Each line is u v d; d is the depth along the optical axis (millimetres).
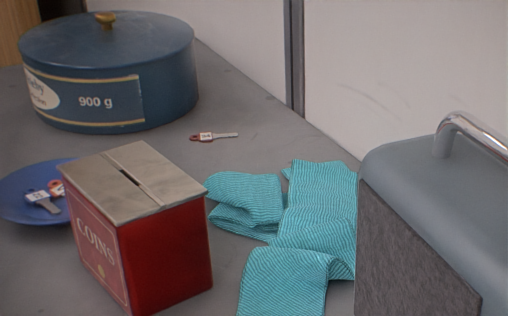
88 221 531
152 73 771
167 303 545
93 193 511
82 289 565
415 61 638
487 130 385
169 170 542
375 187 432
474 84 580
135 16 859
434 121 640
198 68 956
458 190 400
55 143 767
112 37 791
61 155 745
